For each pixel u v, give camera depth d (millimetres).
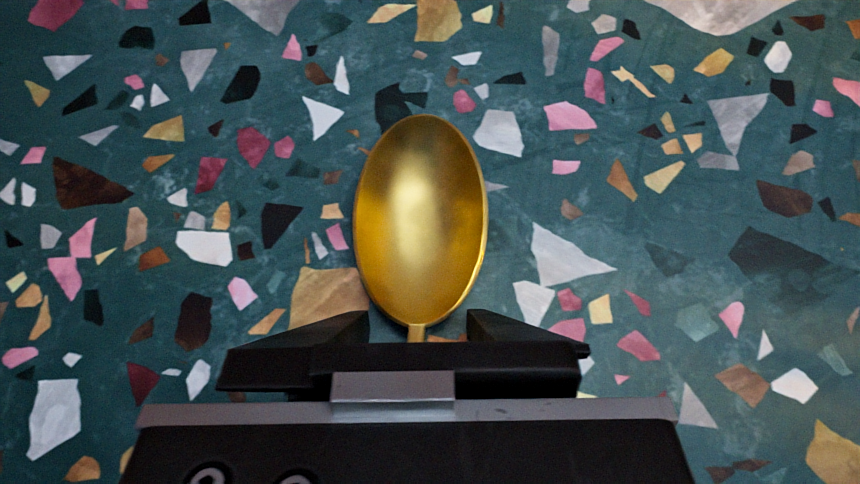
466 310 225
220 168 246
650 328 220
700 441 208
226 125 251
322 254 234
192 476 96
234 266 234
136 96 257
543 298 225
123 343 228
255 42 262
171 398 221
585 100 246
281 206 240
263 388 111
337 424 104
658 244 228
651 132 241
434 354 110
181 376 223
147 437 102
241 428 103
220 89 256
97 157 250
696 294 222
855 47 247
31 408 223
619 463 98
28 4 274
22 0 274
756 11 254
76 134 254
